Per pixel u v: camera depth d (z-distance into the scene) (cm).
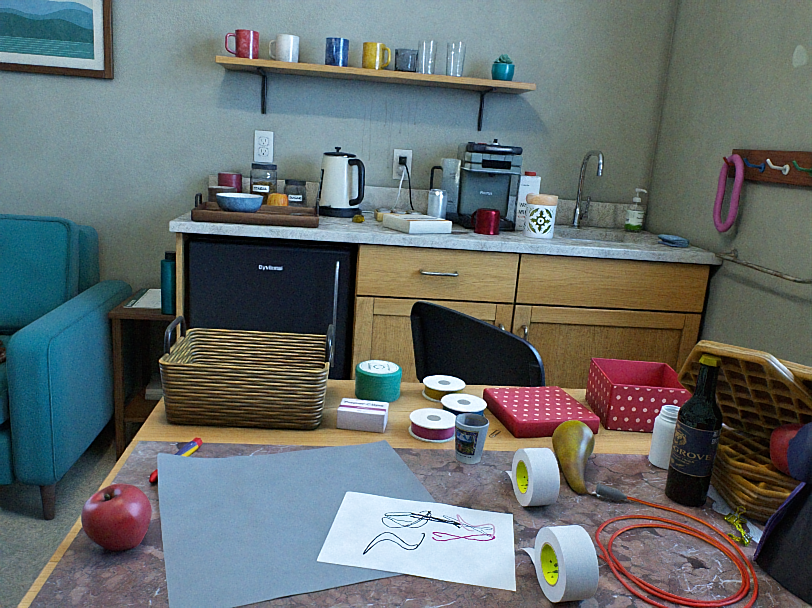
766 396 86.7
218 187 233.2
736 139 212.5
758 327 196.8
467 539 76.8
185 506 79.2
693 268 218.1
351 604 64.9
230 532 74.8
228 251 206.0
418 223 209.4
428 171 261.9
